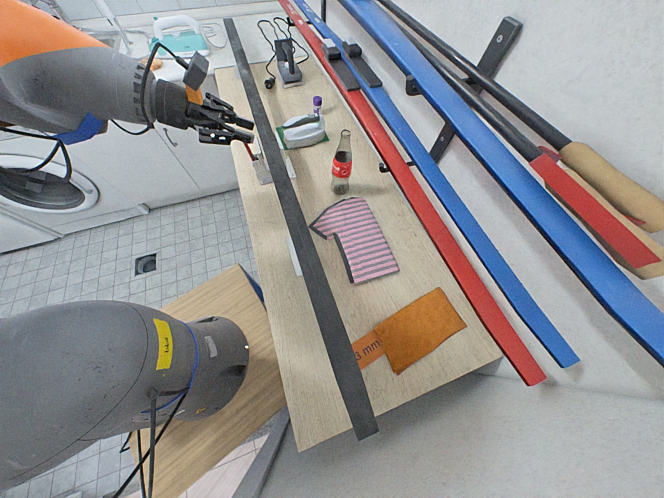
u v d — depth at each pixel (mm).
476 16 349
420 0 435
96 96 331
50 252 1526
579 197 211
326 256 594
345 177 615
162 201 1685
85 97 326
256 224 634
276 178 553
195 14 1235
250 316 624
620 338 295
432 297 545
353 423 325
